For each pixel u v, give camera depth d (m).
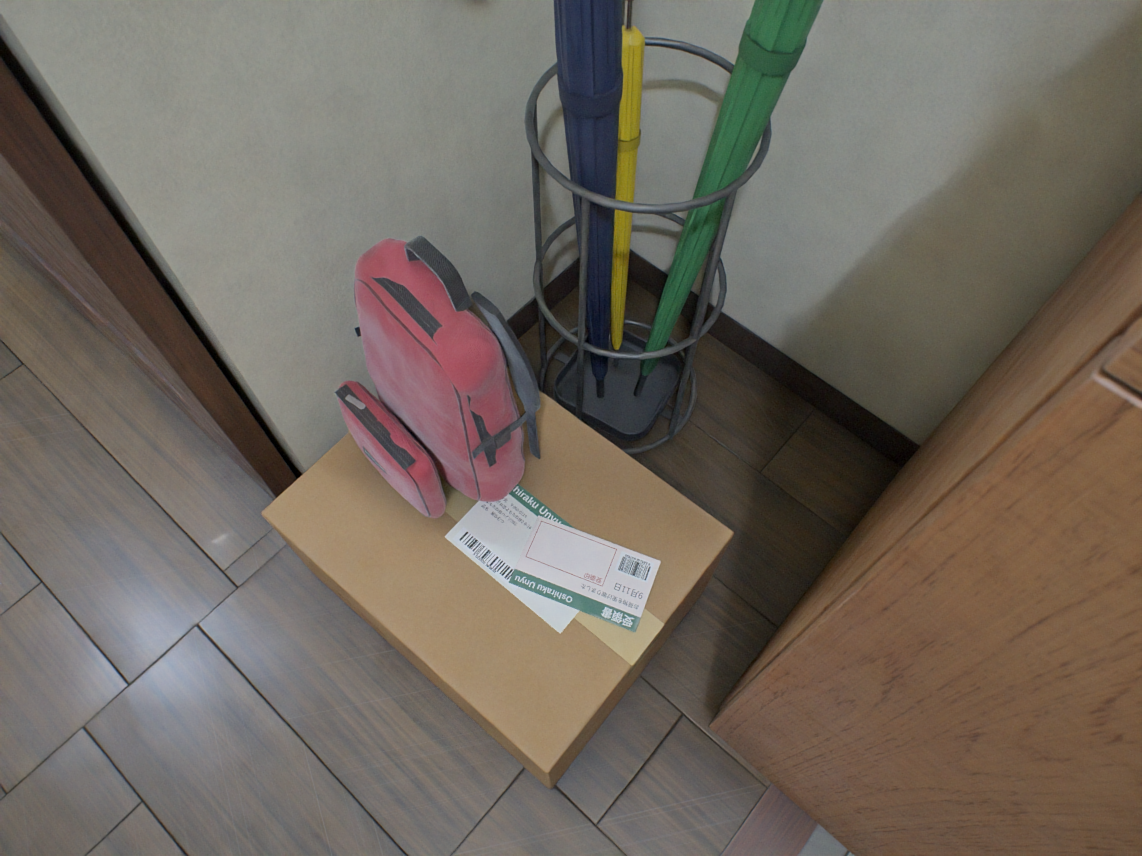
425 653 0.747
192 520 1.018
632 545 0.799
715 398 1.111
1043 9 0.588
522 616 0.764
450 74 0.721
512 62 0.777
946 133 0.704
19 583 0.978
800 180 0.854
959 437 0.496
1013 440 0.279
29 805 0.864
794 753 0.689
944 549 0.336
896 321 0.896
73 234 0.559
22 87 0.531
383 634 0.886
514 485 0.790
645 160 1.003
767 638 0.957
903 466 1.032
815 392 1.081
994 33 0.622
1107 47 0.576
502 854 0.847
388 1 0.620
